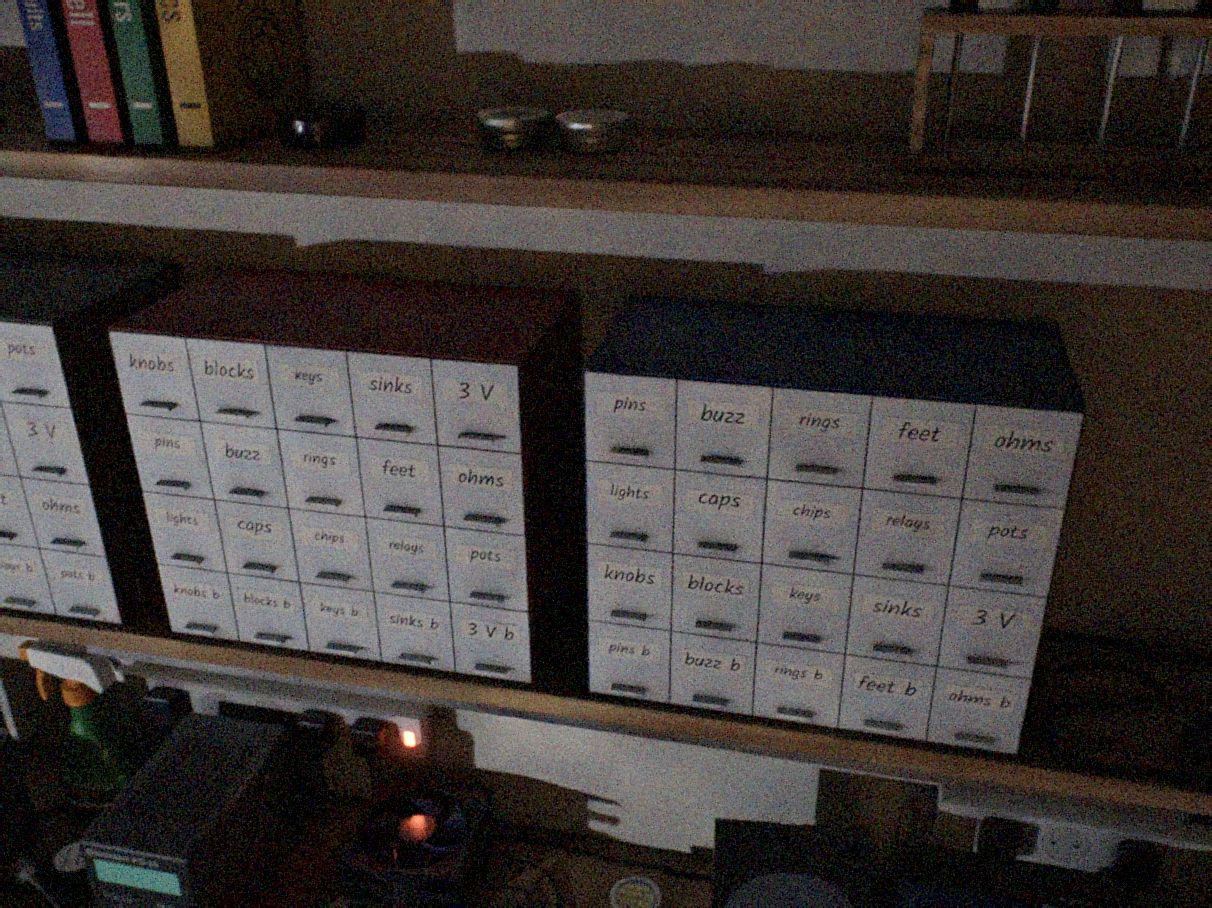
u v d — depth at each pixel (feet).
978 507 2.535
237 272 3.296
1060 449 2.433
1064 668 3.094
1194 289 2.794
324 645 3.169
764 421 2.565
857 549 2.651
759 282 3.039
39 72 2.656
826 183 2.339
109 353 3.132
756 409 2.556
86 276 3.267
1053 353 2.681
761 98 2.834
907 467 2.533
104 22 2.582
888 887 3.847
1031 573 2.575
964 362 2.633
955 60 2.403
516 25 2.896
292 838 4.009
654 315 2.941
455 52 2.962
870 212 2.280
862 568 2.670
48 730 4.500
